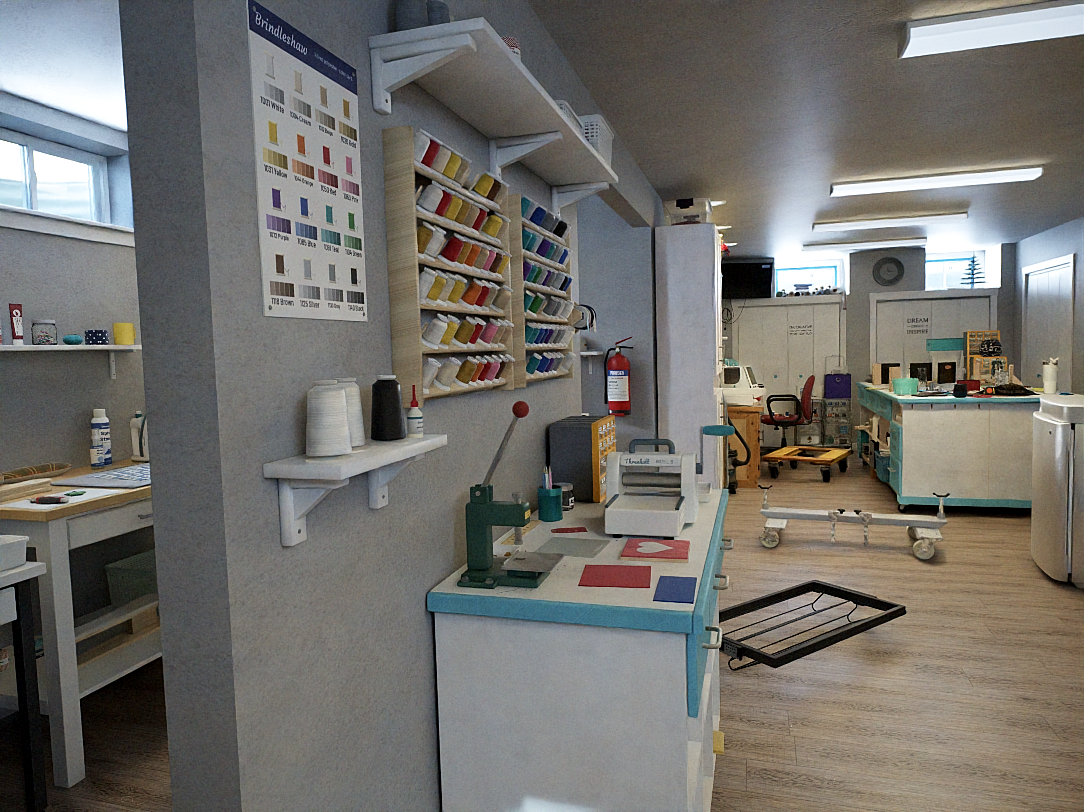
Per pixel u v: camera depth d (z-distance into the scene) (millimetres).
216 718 968
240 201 973
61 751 2311
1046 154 4281
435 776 1544
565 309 2412
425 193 1412
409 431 1266
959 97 3215
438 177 1465
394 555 1377
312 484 1026
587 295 4884
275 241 1038
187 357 937
